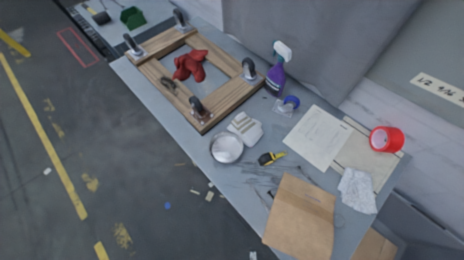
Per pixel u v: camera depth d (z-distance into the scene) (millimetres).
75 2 2901
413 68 536
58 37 2499
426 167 725
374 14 460
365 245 952
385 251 938
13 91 2061
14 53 2359
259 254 1293
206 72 979
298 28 662
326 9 534
